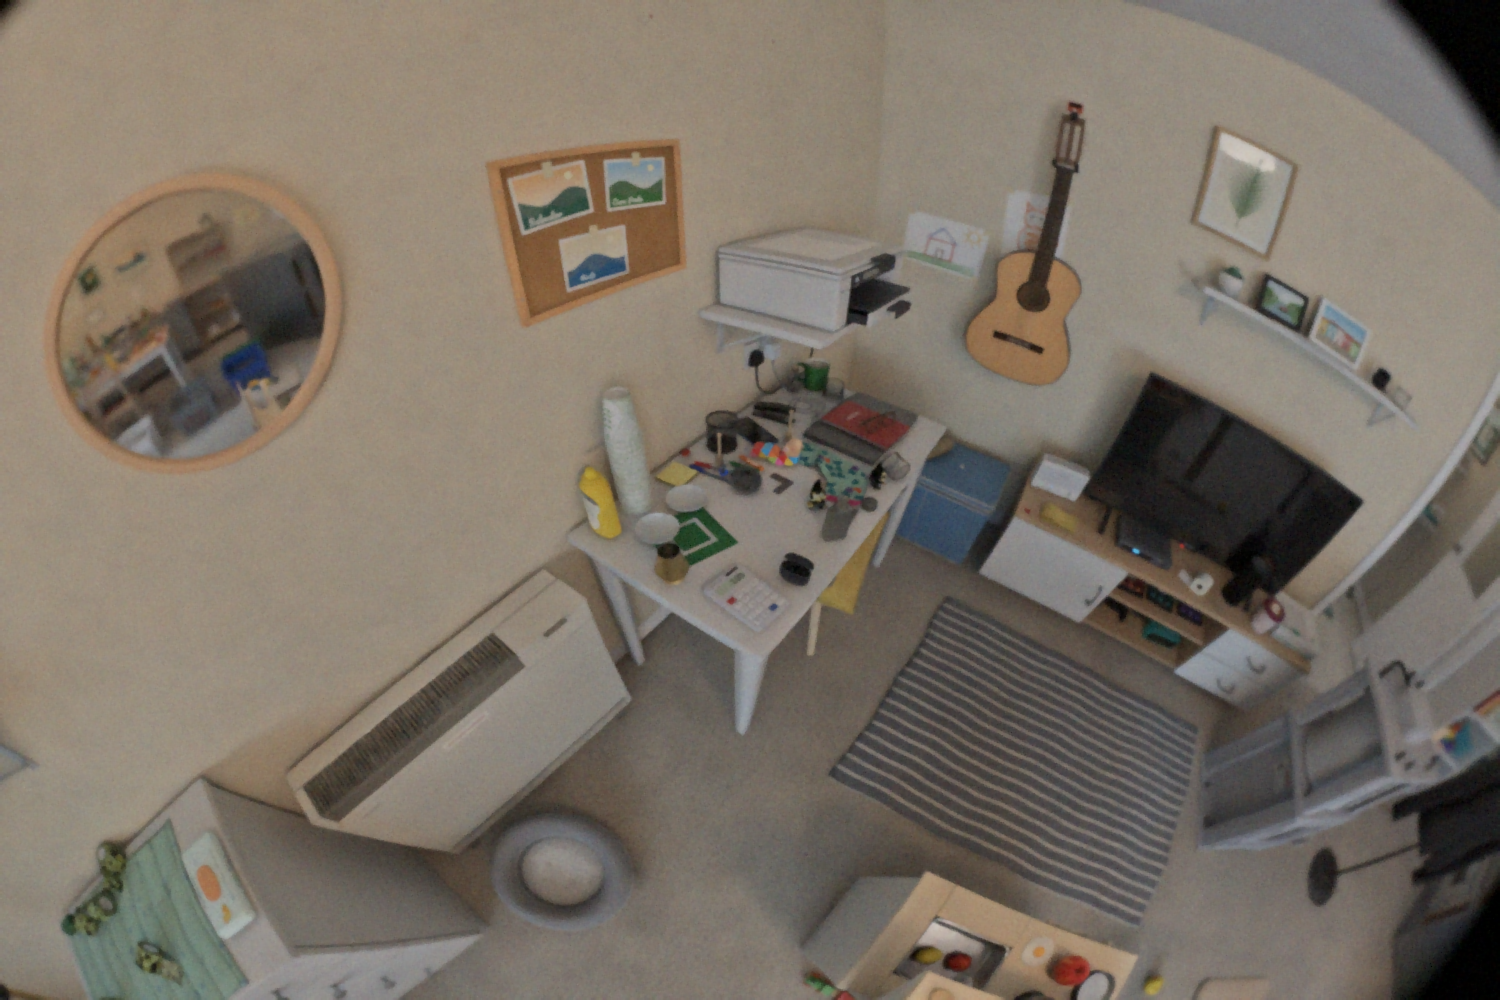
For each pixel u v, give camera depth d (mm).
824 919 985
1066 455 1626
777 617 933
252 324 408
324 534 640
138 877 302
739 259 986
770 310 1033
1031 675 1493
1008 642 1602
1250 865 695
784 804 1263
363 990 519
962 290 1509
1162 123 657
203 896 326
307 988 366
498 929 948
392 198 473
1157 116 652
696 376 1222
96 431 281
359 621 759
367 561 729
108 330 251
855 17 826
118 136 140
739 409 1473
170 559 430
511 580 1052
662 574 962
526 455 920
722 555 1052
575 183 662
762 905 1032
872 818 1205
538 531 1050
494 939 921
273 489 541
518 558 1038
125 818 358
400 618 838
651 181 769
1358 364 548
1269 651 960
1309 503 811
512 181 581
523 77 479
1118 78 642
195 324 345
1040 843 1046
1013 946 537
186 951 240
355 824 711
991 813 1155
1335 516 740
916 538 1927
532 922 912
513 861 1056
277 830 611
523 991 801
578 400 956
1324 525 785
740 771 1349
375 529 718
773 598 947
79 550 300
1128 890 832
